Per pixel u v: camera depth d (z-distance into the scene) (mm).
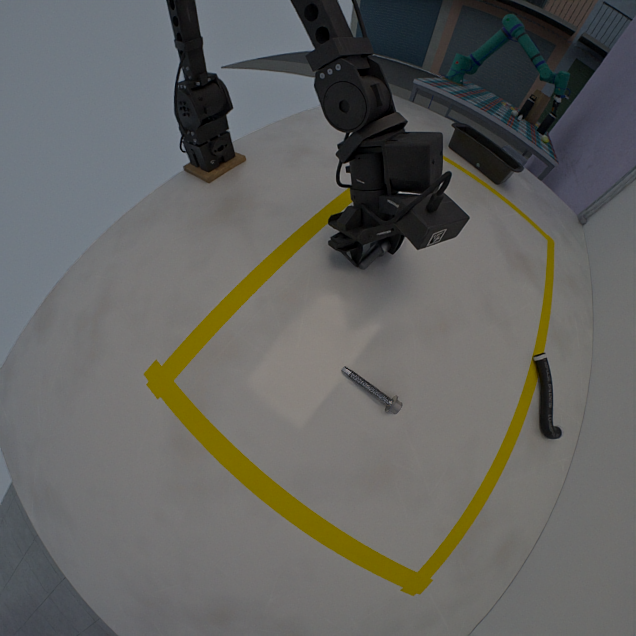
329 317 312
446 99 1016
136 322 303
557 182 907
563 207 498
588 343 309
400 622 155
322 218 375
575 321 327
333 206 387
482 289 338
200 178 415
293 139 479
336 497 234
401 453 252
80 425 242
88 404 255
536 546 174
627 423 151
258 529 216
